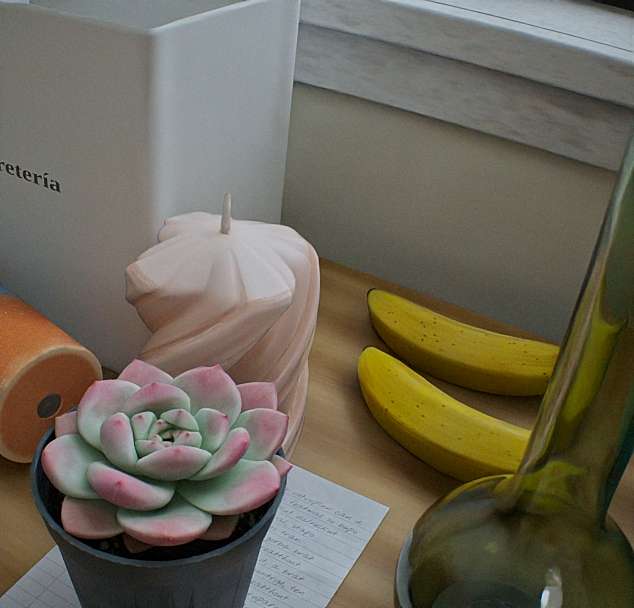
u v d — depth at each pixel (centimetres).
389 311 52.8
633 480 45.3
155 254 36.7
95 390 31.2
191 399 32.4
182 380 32.7
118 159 40.9
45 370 39.5
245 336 35.4
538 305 61.2
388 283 61.0
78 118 41.0
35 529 38.4
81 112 40.7
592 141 52.2
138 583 27.8
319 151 64.5
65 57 39.5
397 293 59.9
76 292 47.4
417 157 60.6
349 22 55.0
